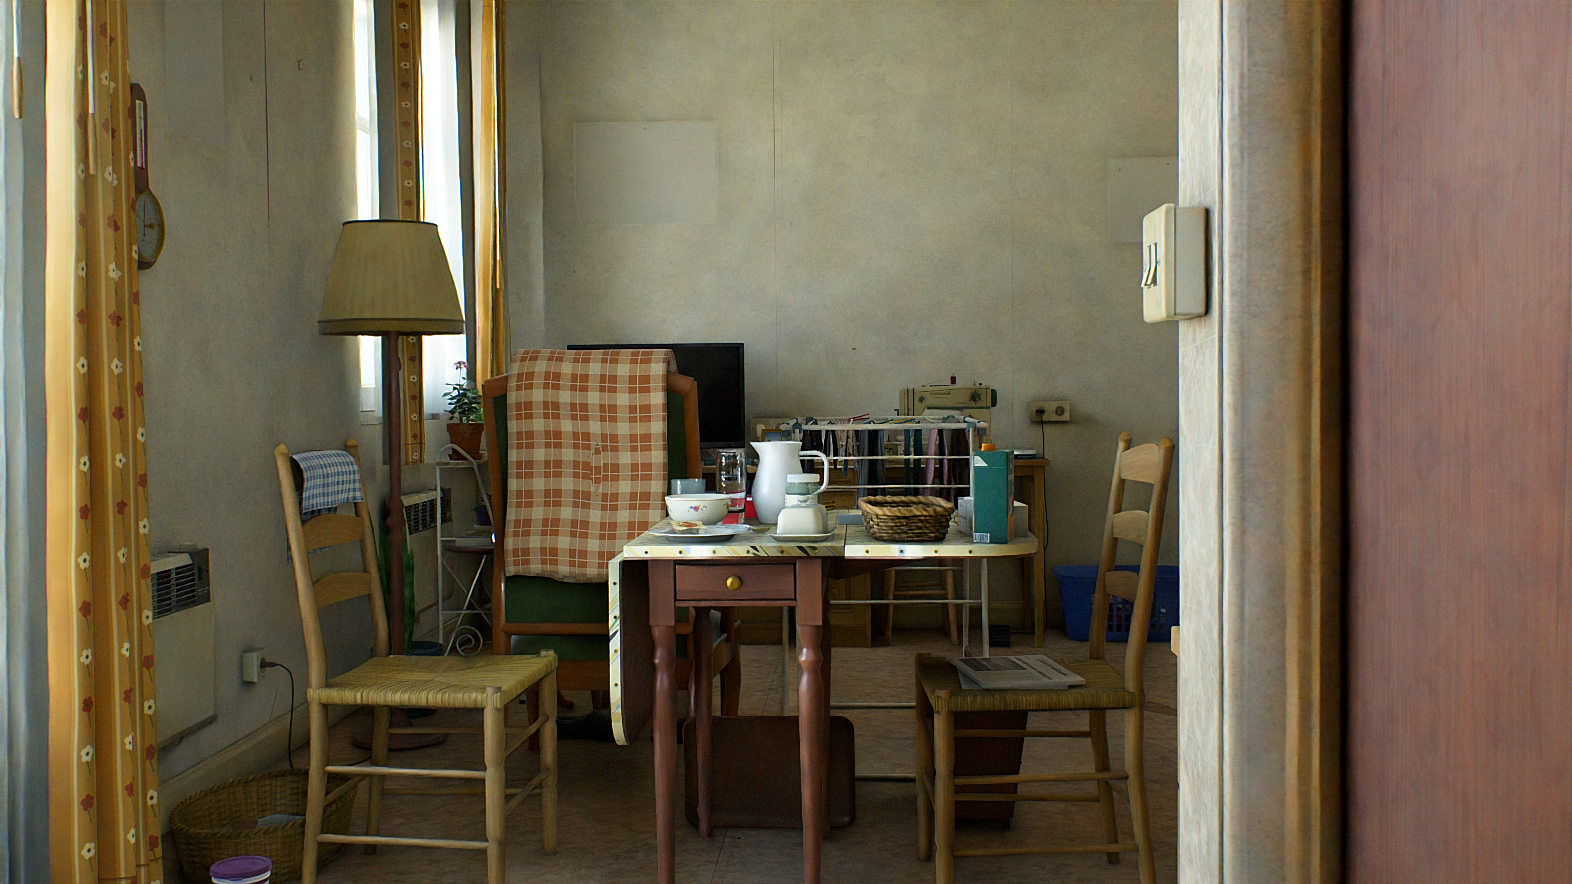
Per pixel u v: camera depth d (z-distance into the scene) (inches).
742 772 142.54
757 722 141.40
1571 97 26.33
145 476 117.89
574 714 193.17
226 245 159.48
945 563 241.63
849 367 258.28
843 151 257.12
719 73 257.79
